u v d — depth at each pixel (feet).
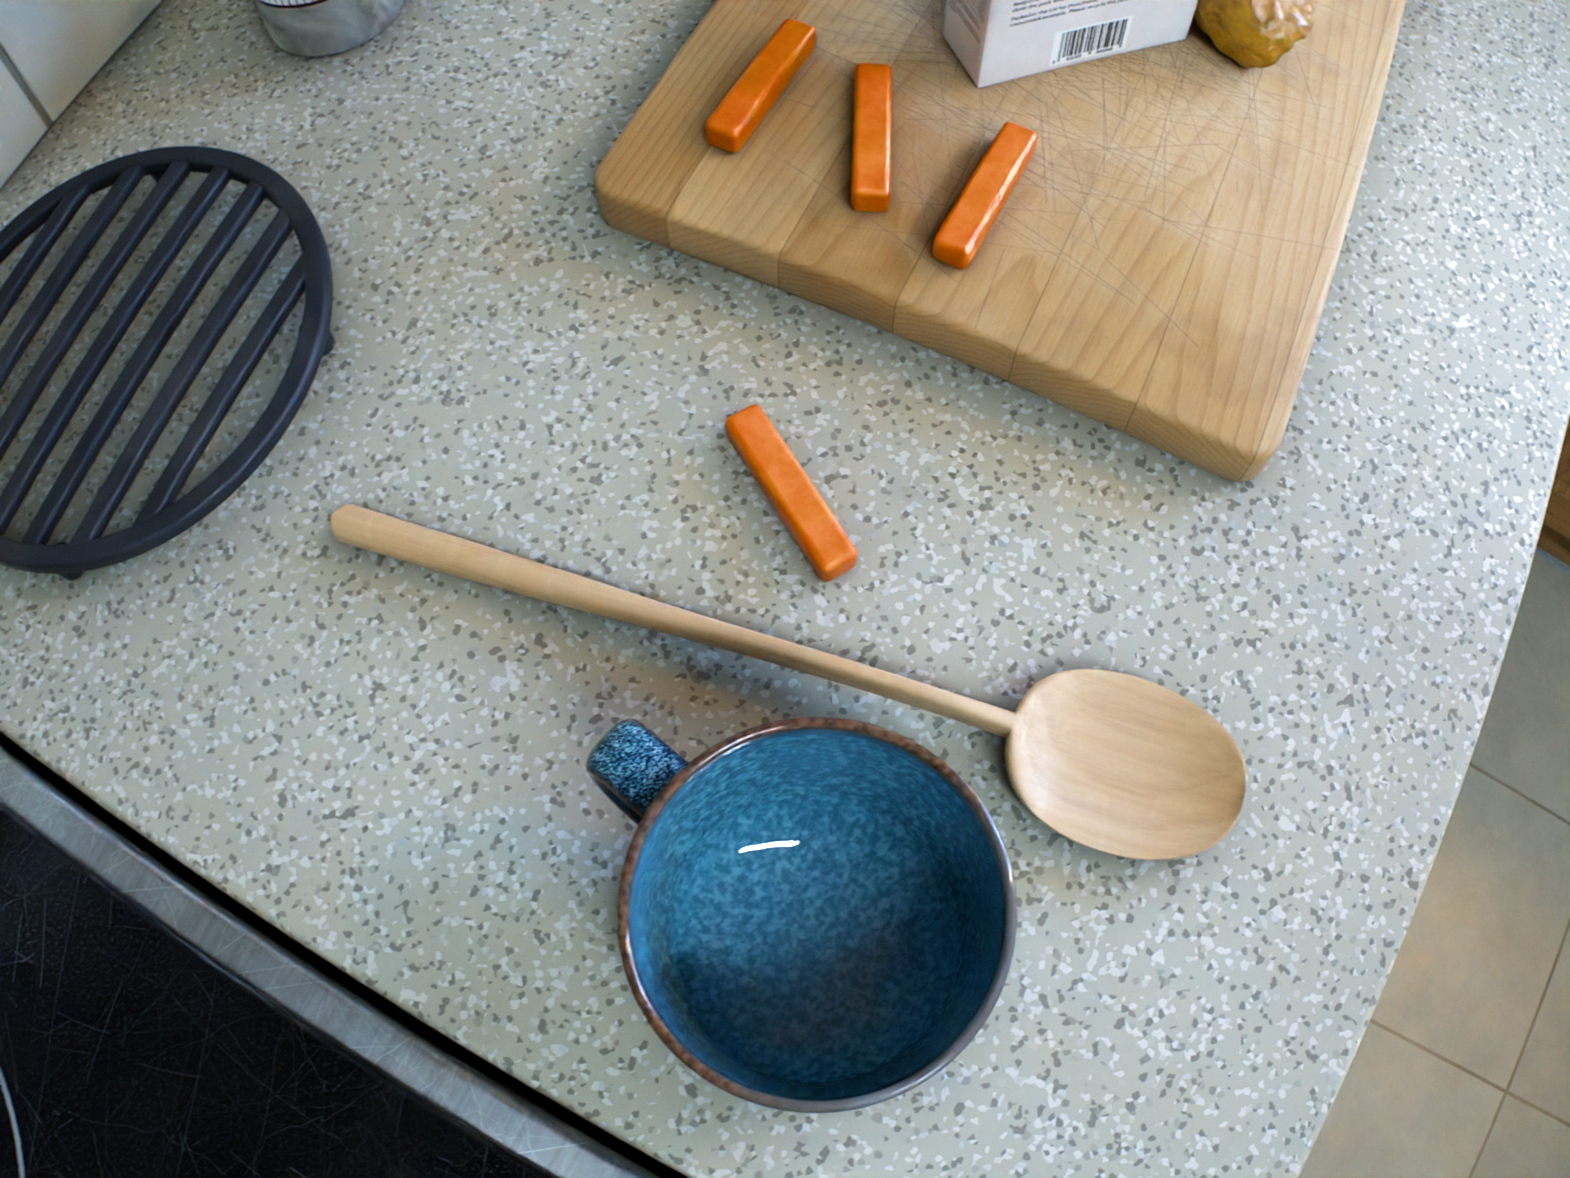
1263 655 1.359
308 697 1.389
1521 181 1.520
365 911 1.326
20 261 1.505
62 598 1.434
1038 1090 1.253
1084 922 1.295
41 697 1.403
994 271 1.411
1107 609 1.379
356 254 1.537
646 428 1.454
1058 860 1.312
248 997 1.303
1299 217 1.423
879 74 1.445
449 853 1.339
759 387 1.462
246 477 1.415
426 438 1.463
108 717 1.393
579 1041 1.284
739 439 1.404
